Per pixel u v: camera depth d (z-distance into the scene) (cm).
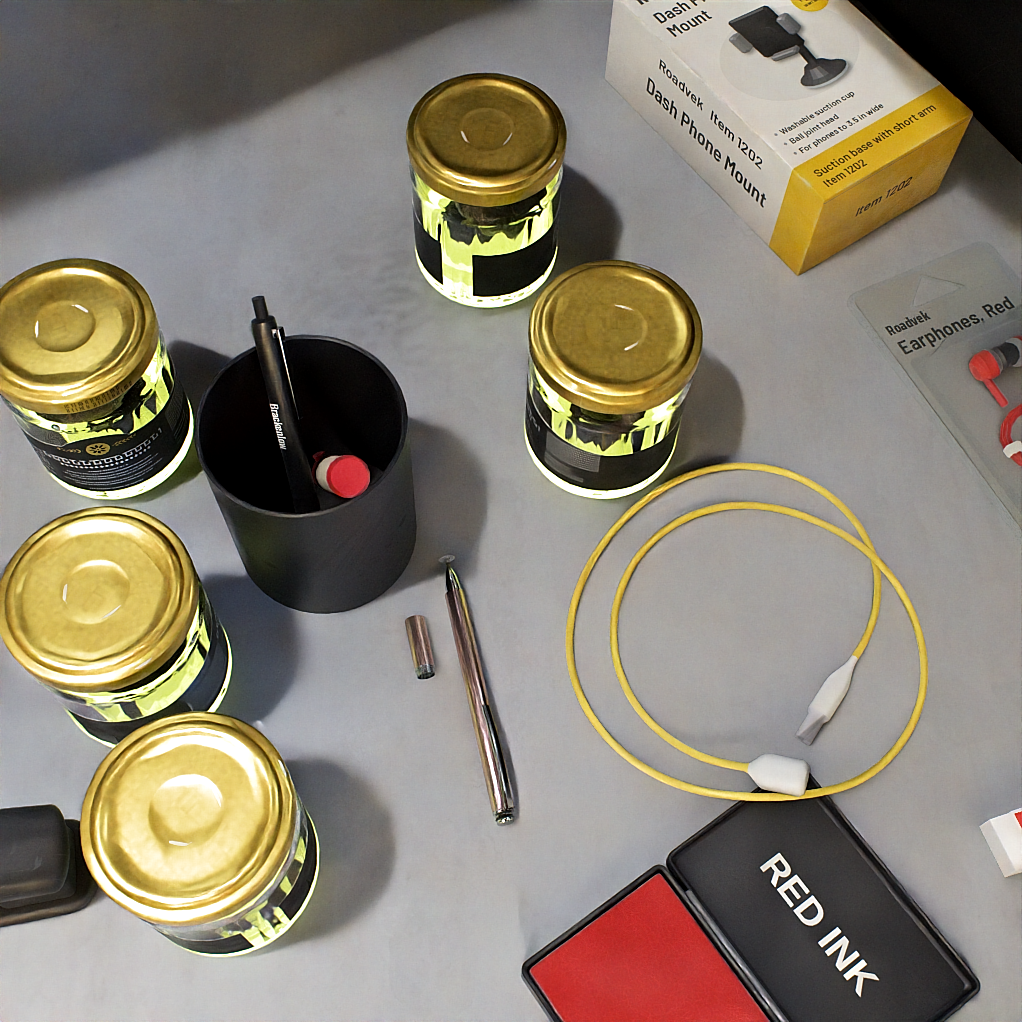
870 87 65.3
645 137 71.3
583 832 54.0
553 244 63.9
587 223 68.5
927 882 53.4
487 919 52.4
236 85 72.4
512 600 58.7
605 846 53.8
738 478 61.8
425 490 61.1
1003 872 53.5
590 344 53.5
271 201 68.7
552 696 56.7
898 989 51.3
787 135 63.7
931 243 68.5
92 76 72.4
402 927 52.1
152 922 43.6
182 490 60.8
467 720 56.1
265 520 49.9
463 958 51.7
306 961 51.5
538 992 49.8
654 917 51.2
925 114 64.6
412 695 56.5
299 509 55.2
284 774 45.3
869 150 63.4
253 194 68.9
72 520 49.3
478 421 62.9
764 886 53.0
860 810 54.7
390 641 57.7
